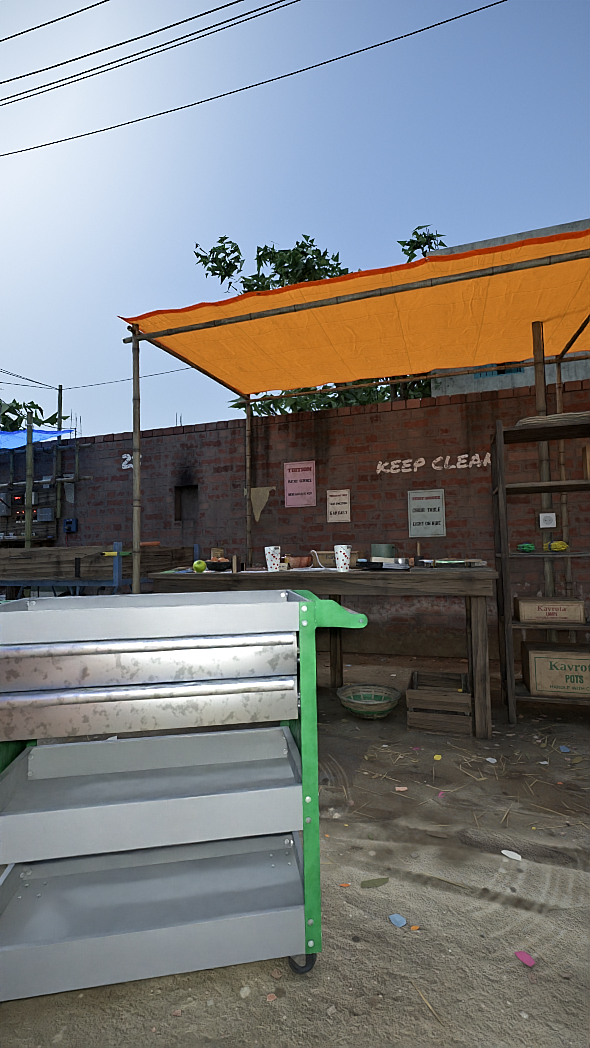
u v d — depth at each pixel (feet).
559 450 11.950
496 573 7.125
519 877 4.145
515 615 8.510
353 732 7.549
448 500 12.927
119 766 4.038
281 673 3.225
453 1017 2.922
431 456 13.129
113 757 4.035
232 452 15.036
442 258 7.329
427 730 7.462
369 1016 2.933
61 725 2.983
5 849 2.876
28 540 14.228
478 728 7.205
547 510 9.188
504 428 8.052
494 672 11.066
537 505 12.249
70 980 2.888
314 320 9.309
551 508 9.195
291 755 4.031
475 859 4.401
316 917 3.134
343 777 6.017
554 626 7.662
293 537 14.254
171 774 3.974
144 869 3.976
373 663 12.180
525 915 3.716
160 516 15.737
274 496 14.516
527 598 8.336
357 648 13.475
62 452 17.158
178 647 3.047
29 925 3.393
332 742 7.131
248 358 11.234
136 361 9.259
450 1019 2.910
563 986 3.108
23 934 3.313
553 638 9.093
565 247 7.042
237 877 3.856
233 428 15.113
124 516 16.179
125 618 3.073
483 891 3.984
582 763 6.315
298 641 3.321
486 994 3.062
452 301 8.599
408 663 12.110
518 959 3.322
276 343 10.393
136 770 4.056
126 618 3.074
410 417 13.373
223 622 3.171
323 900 3.918
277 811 3.149
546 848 4.528
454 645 12.689
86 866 3.956
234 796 3.111
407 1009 2.979
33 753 3.937
